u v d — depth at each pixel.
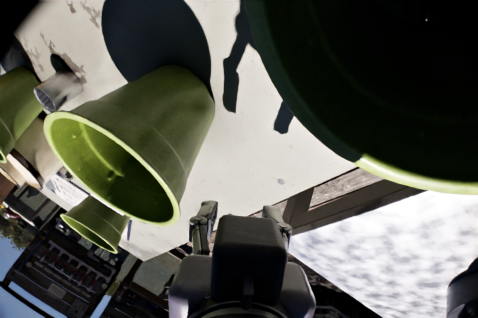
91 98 0.290
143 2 0.171
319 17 0.074
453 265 0.306
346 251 0.389
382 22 0.109
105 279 3.043
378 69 0.091
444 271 0.324
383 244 0.336
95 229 0.370
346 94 0.081
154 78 0.180
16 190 2.818
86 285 2.934
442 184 0.070
